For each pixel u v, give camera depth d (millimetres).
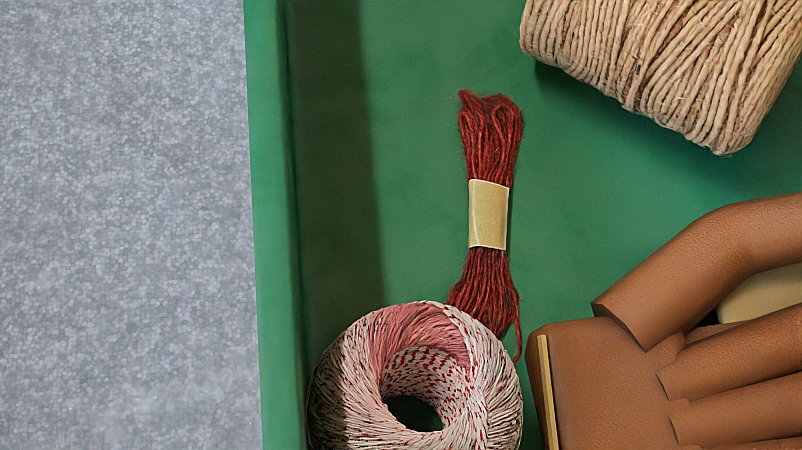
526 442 541
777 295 559
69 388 769
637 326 527
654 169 603
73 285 799
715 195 598
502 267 570
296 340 428
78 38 882
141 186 832
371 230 582
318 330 559
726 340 533
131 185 832
